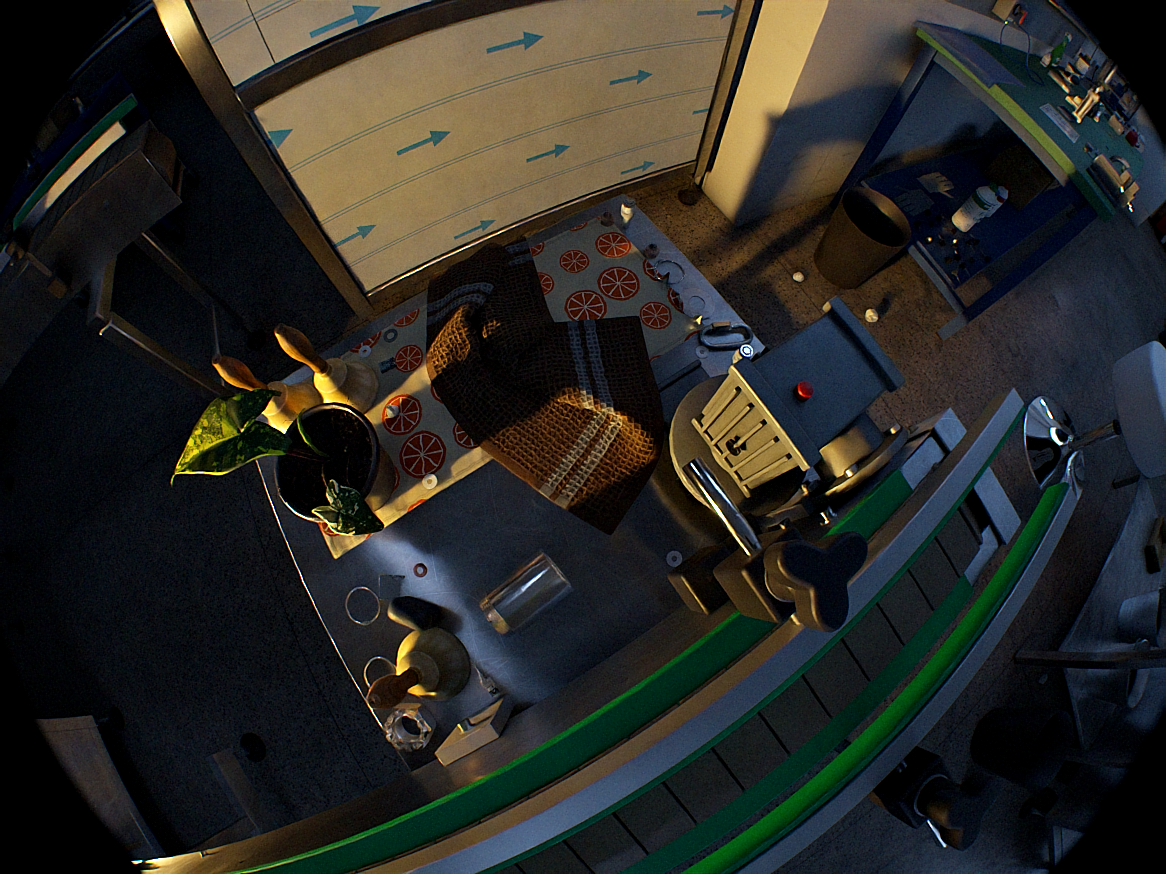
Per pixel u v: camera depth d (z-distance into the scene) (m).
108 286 0.539
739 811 0.227
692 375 0.528
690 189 1.443
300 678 0.957
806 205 1.524
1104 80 1.000
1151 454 0.720
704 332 0.550
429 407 0.514
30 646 0.784
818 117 1.064
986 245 1.323
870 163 1.272
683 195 1.465
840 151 1.290
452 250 1.140
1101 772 0.604
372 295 1.100
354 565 0.454
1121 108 1.335
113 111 0.375
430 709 0.410
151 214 0.536
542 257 0.587
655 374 0.539
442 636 0.428
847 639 0.262
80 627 0.885
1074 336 1.457
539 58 0.748
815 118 1.063
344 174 0.759
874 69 0.932
